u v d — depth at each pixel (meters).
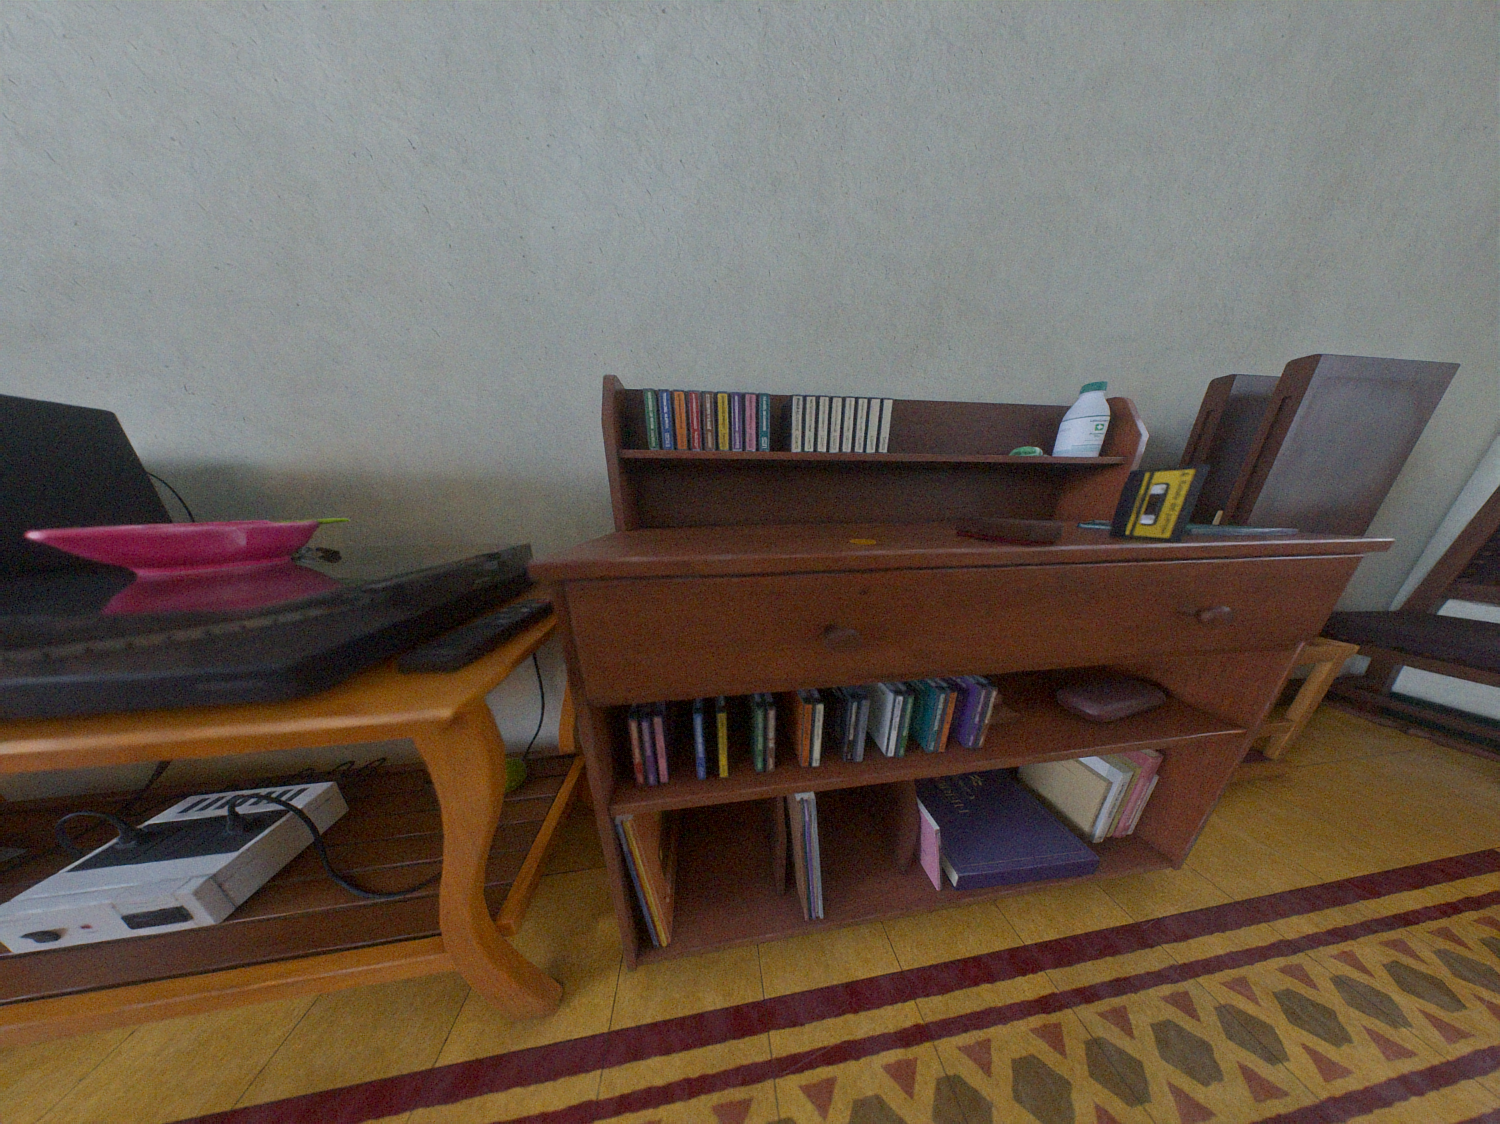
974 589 0.309
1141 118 0.528
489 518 0.574
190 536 0.290
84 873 0.384
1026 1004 0.421
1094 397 0.562
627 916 0.393
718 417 0.509
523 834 0.492
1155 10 0.490
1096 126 0.523
